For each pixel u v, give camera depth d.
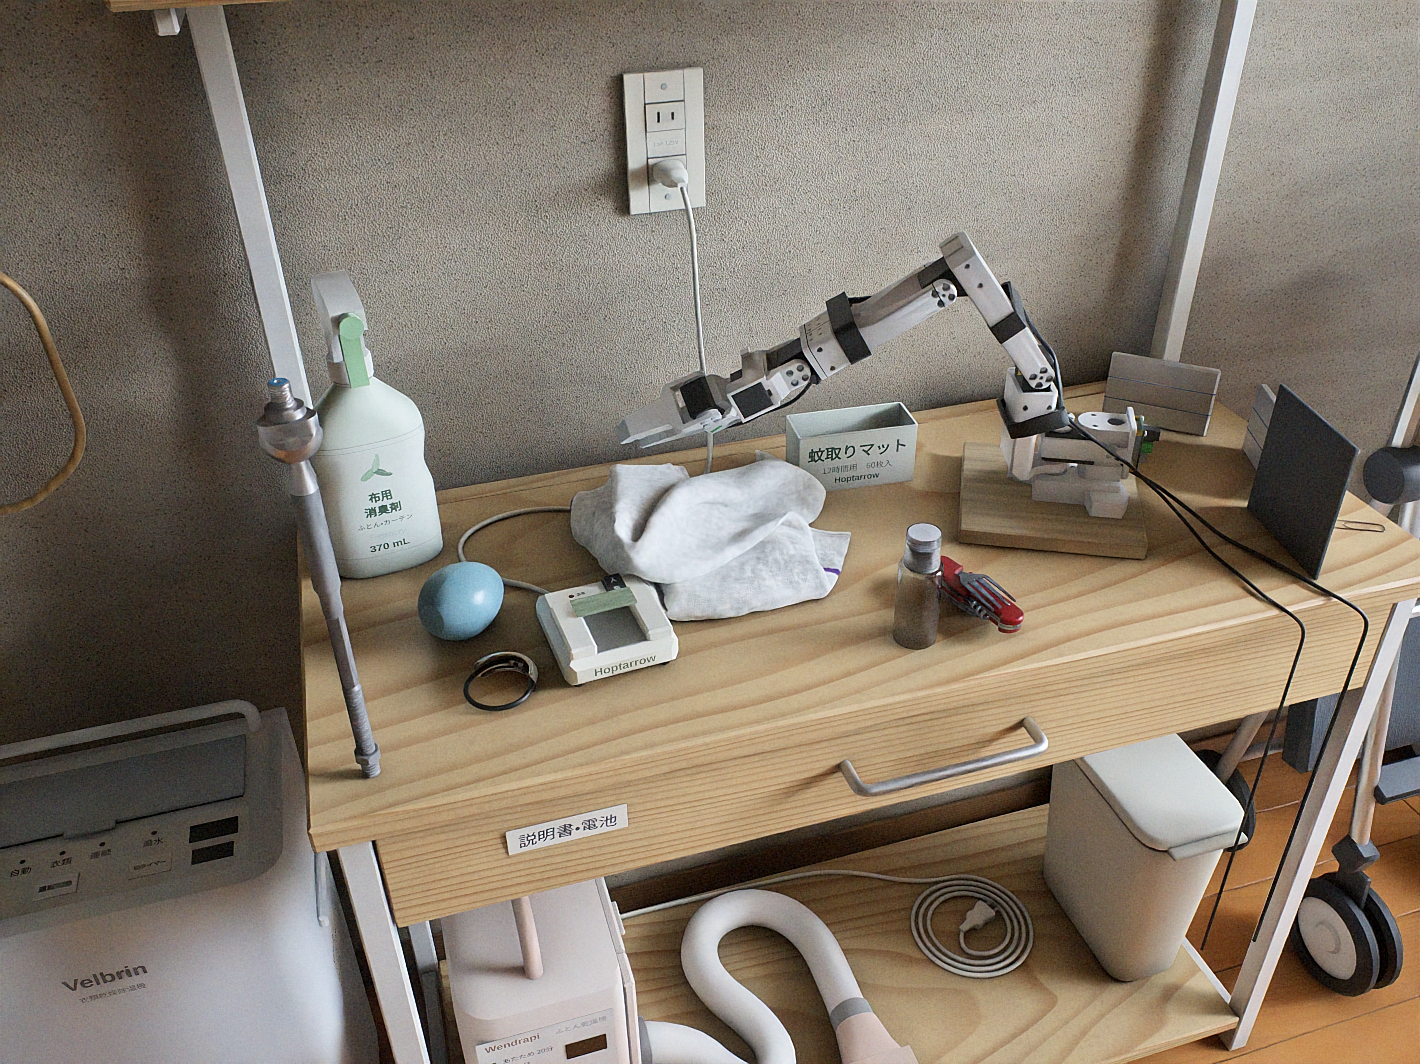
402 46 0.950
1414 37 1.230
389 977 0.912
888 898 1.520
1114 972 1.407
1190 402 1.196
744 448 1.203
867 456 1.120
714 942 1.429
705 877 1.580
